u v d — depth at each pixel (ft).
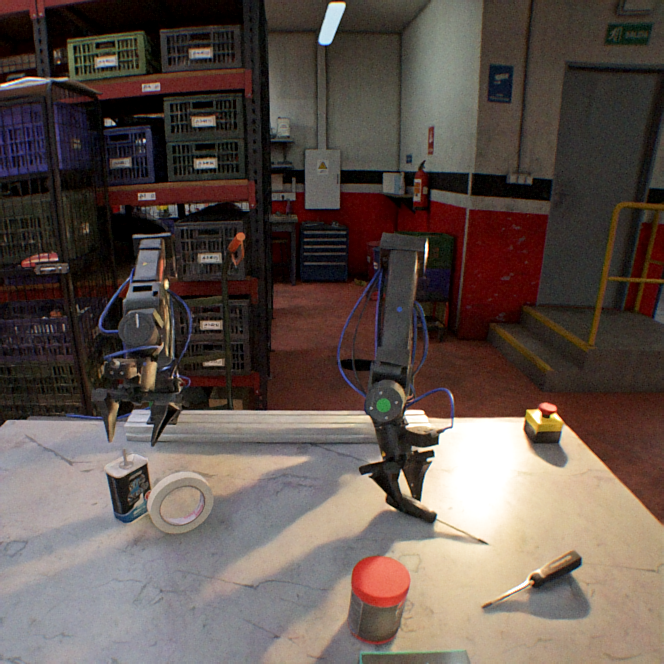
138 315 2.692
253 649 2.030
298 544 2.643
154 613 2.225
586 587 2.171
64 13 7.396
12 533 2.744
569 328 11.546
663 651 1.797
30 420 4.091
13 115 6.237
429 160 15.966
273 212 21.624
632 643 1.849
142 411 3.875
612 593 2.114
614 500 2.769
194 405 10.614
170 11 8.175
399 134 19.762
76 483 3.218
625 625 1.937
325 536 2.693
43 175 6.031
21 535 2.730
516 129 11.498
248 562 2.531
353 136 19.971
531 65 10.774
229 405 7.905
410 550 2.548
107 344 8.104
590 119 11.364
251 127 7.473
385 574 1.998
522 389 10.883
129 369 2.593
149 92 7.319
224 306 7.314
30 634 2.087
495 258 13.012
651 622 1.933
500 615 2.088
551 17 10.253
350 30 17.983
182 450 3.580
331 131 19.956
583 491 2.884
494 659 1.877
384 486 2.846
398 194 18.796
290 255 22.390
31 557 2.564
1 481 3.238
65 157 6.550
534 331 12.803
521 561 2.391
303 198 21.271
